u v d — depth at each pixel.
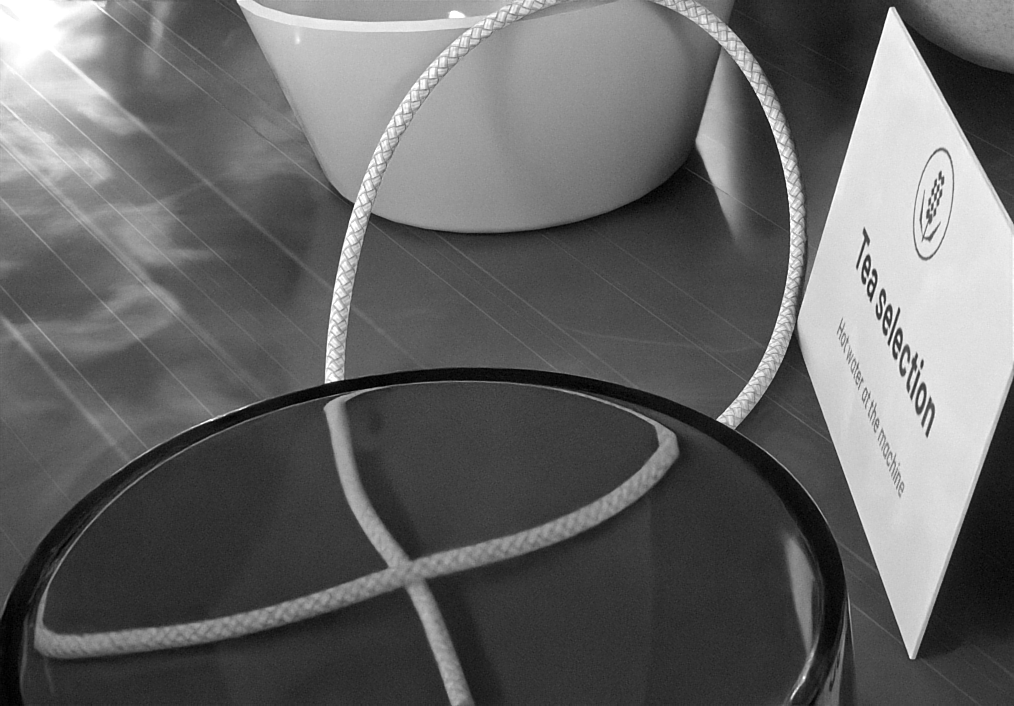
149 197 0.483
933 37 0.480
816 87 0.501
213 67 0.534
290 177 0.485
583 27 0.424
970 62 0.505
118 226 0.473
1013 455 0.382
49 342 0.437
